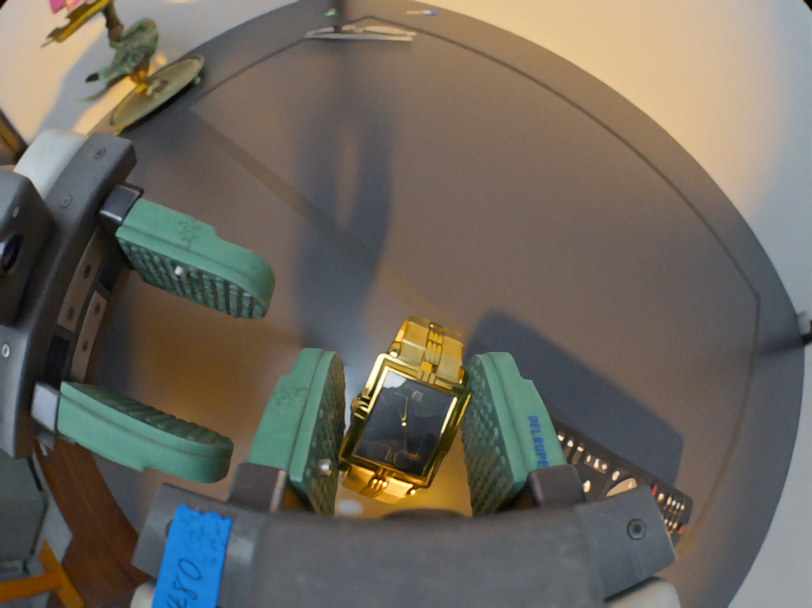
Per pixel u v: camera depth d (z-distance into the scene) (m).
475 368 0.094
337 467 0.090
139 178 0.218
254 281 0.080
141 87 0.247
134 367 0.163
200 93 0.265
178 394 0.161
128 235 0.059
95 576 0.489
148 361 0.165
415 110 0.247
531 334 0.185
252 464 0.053
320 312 0.183
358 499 0.150
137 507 0.130
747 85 0.124
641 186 0.240
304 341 0.177
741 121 0.171
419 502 0.151
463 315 0.186
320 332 0.179
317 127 0.235
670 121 0.277
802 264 0.177
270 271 0.085
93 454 0.136
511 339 0.183
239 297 0.084
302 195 0.210
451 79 0.271
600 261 0.205
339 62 0.278
